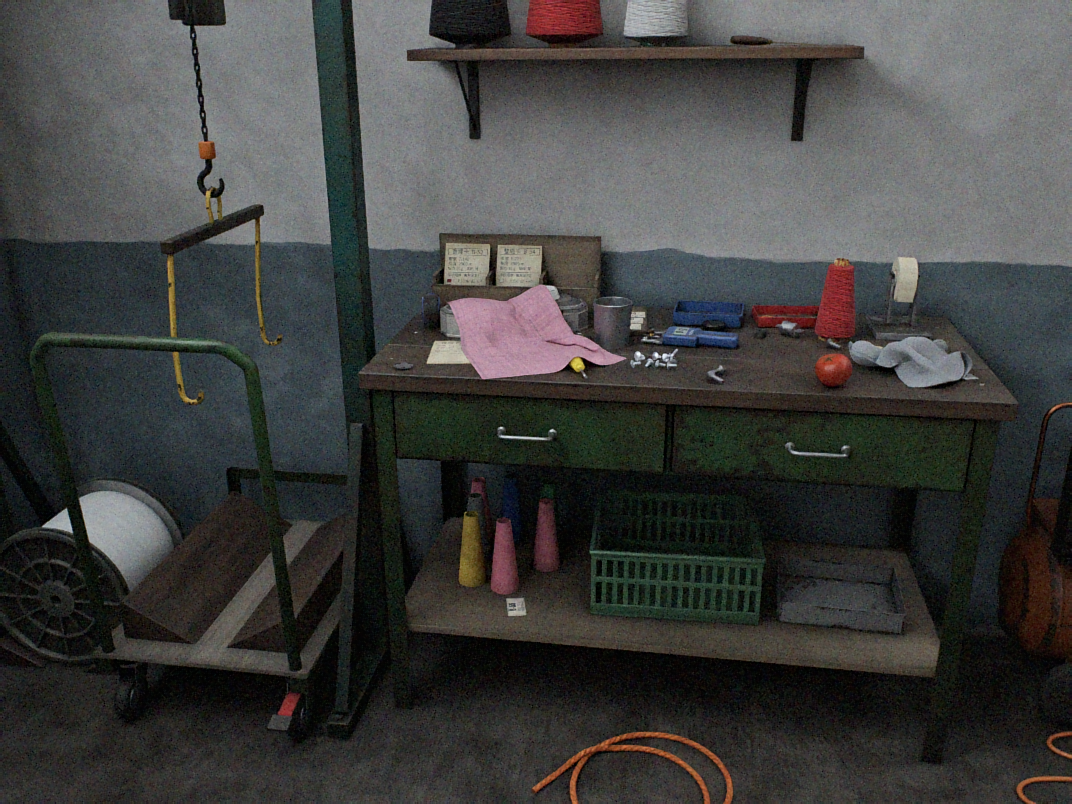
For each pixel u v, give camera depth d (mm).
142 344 1731
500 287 2225
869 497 2404
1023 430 2283
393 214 2351
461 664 2335
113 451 2724
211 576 2294
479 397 1878
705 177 2201
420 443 1934
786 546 2410
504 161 2263
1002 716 2140
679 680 2269
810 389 1776
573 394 1832
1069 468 1966
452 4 1982
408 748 2064
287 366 2542
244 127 2337
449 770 2001
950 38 2023
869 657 1984
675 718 2145
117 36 2310
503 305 2096
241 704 2204
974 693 2214
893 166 2128
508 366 1907
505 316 2064
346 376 2090
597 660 2344
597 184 2246
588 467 1892
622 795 1931
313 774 1995
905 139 2105
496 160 2265
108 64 2338
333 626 2161
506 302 2138
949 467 1773
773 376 1844
